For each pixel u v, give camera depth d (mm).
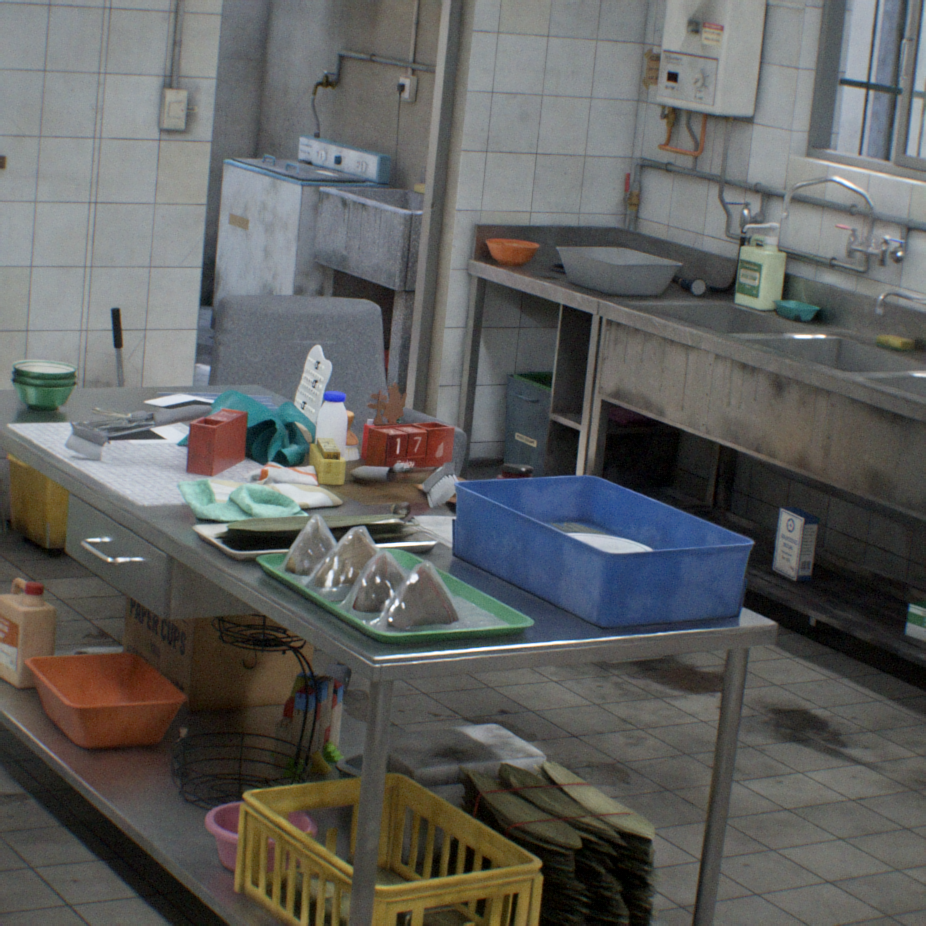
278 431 5069
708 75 7890
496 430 8521
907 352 7202
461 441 6319
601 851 4324
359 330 6664
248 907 4361
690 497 8181
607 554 4050
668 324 7329
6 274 7452
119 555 4630
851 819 5690
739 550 4188
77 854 5040
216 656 5389
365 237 10034
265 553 4303
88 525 4753
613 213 8568
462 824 4364
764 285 7709
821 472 6752
